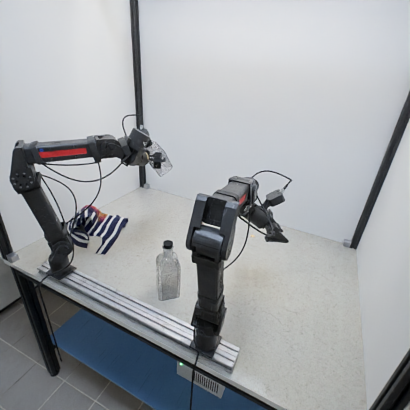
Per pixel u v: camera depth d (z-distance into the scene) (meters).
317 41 1.012
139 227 1.265
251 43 1.112
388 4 0.889
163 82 1.356
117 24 1.209
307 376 0.695
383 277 0.775
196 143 1.412
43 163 0.719
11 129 0.919
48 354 1.270
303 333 0.811
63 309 1.713
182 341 0.724
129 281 0.949
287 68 1.091
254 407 1.089
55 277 0.891
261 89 1.166
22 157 0.689
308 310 0.892
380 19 0.912
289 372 0.701
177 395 1.107
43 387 1.303
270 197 0.770
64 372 1.372
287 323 0.839
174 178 1.567
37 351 1.458
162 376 1.170
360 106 1.034
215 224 0.525
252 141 1.275
